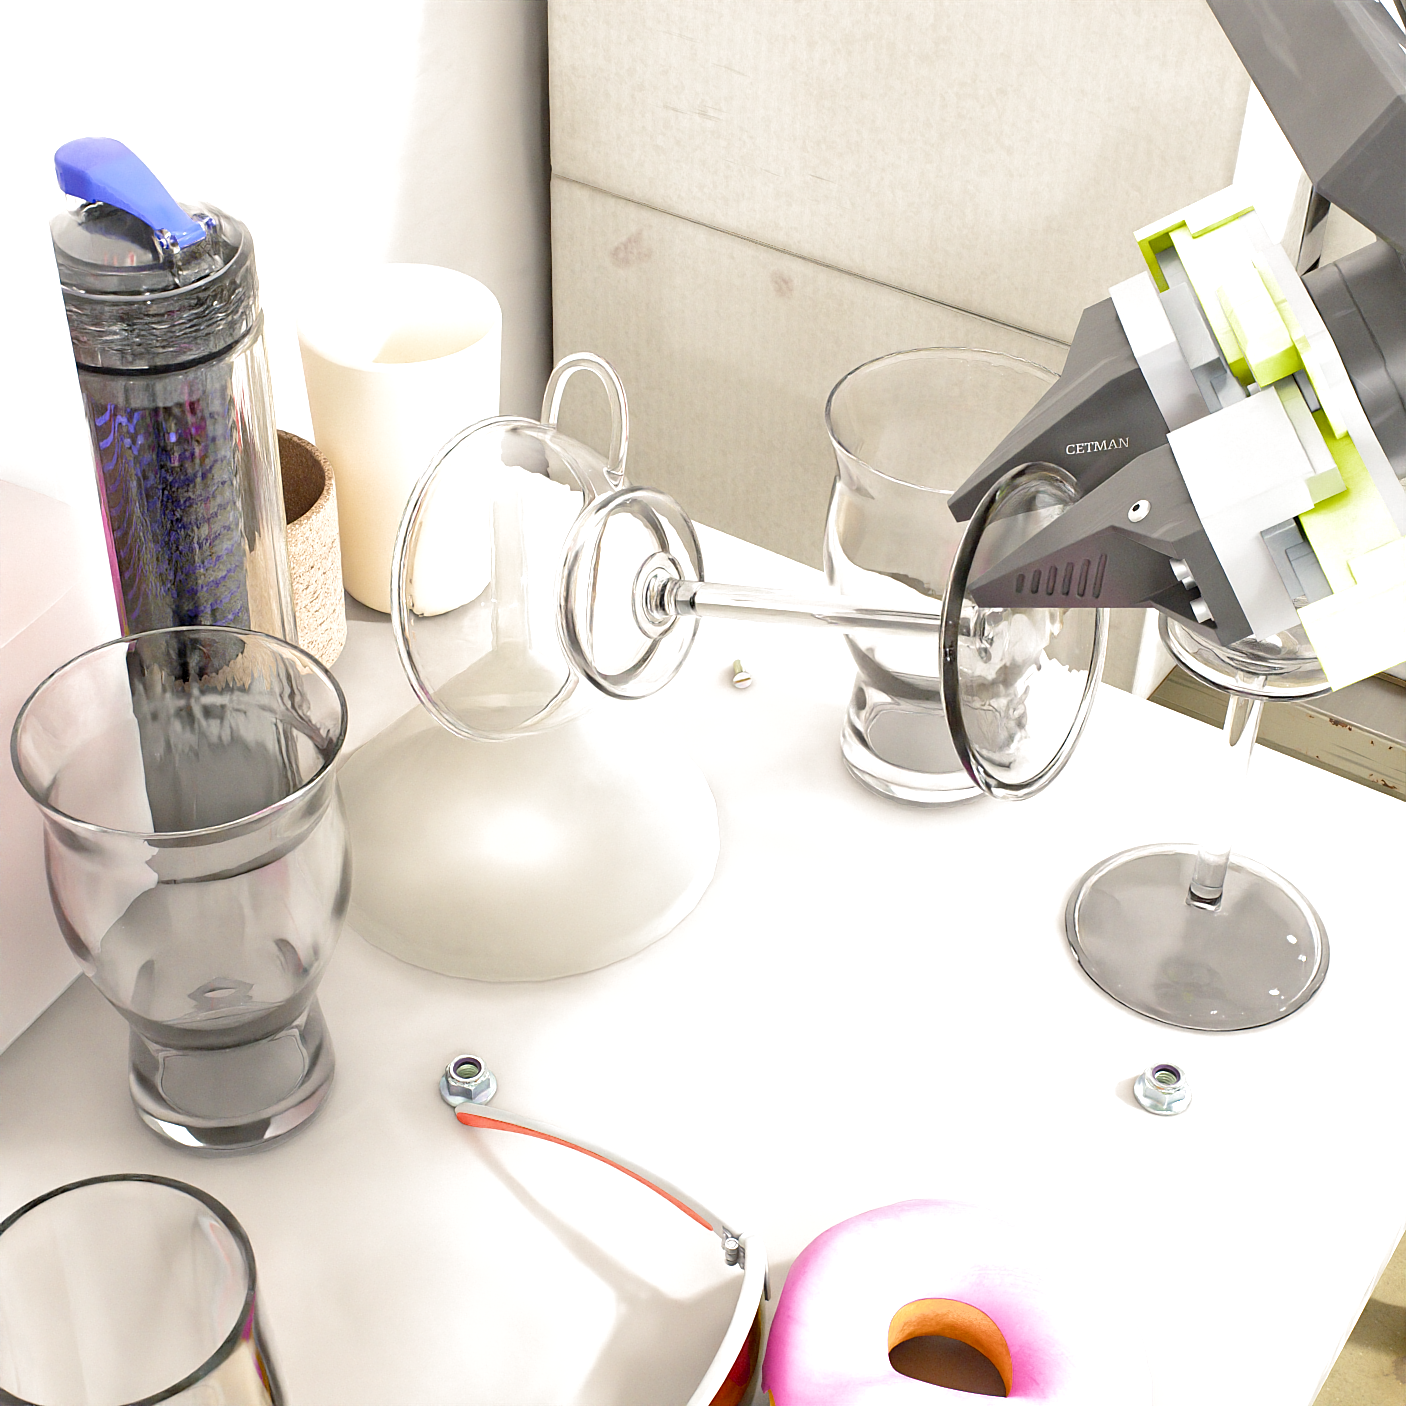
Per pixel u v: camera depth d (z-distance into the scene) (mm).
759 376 1319
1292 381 567
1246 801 851
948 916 802
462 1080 728
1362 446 553
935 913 803
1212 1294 684
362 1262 686
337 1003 764
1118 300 625
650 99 1254
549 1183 710
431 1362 660
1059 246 1164
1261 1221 705
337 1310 673
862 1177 714
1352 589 518
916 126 1171
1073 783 856
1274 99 518
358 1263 685
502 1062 746
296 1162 713
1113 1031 763
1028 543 589
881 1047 755
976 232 1186
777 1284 683
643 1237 695
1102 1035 761
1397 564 516
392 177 1233
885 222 1212
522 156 1327
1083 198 1142
